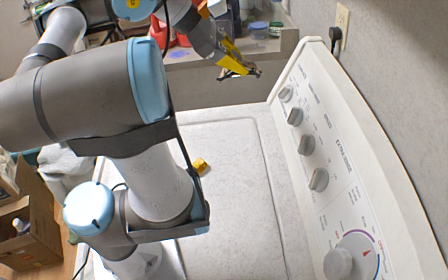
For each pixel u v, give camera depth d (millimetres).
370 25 499
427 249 282
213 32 499
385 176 377
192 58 1084
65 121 198
